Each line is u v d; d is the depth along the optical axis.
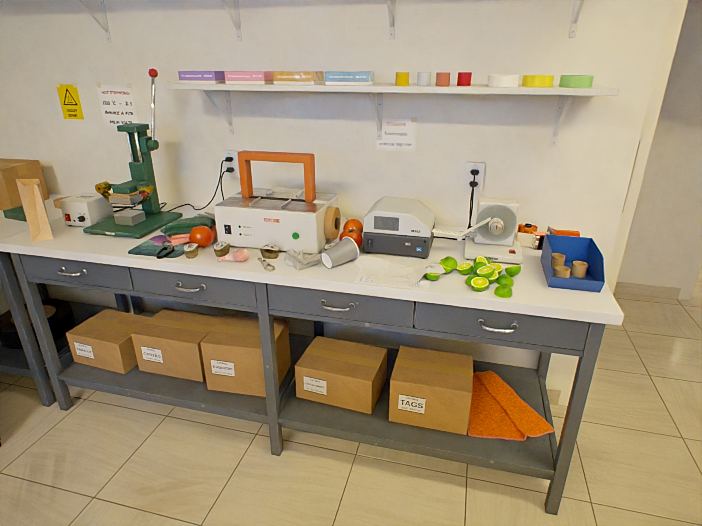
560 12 1.599
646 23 1.550
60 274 1.764
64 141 2.334
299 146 2.027
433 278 1.467
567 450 1.539
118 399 2.233
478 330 1.453
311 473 1.830
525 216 1.897
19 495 1.738
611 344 2.664
